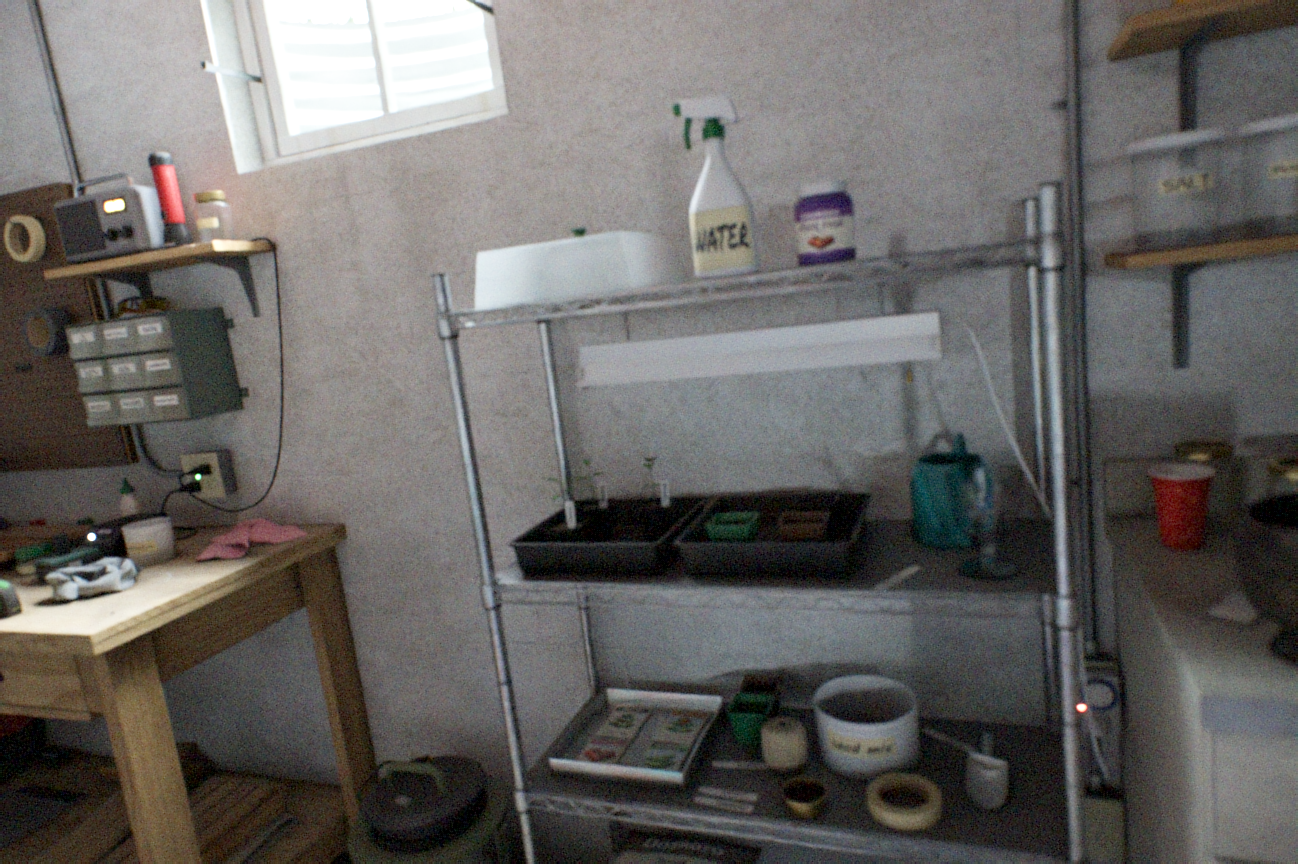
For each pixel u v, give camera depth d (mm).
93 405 1972
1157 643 1064
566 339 1672
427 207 1725
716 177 1240
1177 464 1223
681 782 1396
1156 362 1316
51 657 1523
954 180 1364
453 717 1980
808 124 1427
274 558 1777
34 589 1735
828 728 1393
